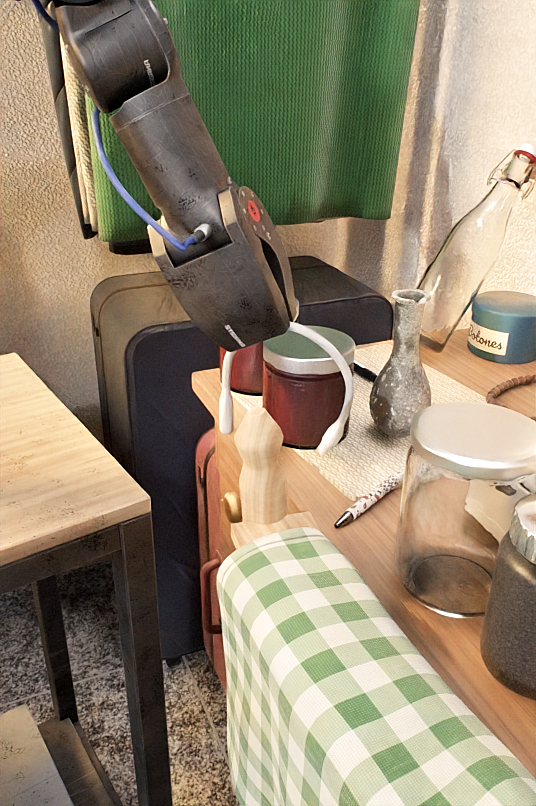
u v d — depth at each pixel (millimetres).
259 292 569
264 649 413
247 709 467
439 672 441
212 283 577
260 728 448
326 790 358
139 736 707
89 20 508
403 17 933
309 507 593
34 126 1124
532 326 840
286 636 406
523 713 415
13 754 929
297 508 598
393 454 663
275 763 433
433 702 366
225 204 549
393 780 330
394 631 415
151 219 524
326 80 936
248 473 502
